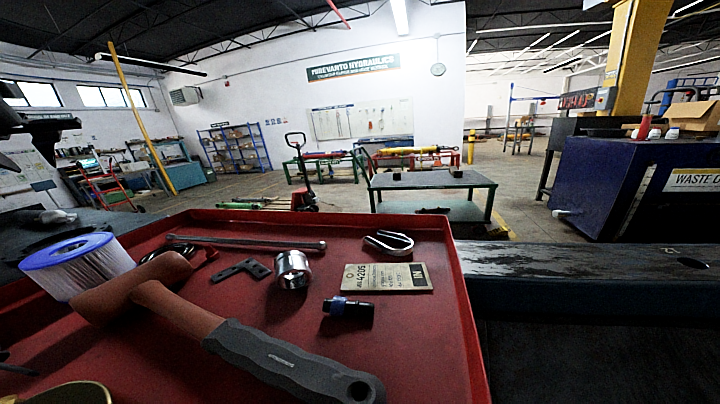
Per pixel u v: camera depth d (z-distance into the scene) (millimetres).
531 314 350
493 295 238
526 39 6022
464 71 4120
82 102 4218
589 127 1699
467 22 4906
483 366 114
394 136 5113
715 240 1180
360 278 246
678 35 5126
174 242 380
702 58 7355
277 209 2611
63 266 206
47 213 482
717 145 956
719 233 1153
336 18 4141
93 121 4483
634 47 1744
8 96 209
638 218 1263
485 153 6278
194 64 5290
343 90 4861
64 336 172
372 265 269
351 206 2799
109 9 2801
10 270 285
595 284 201
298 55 4688
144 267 227
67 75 3864
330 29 4275
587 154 1500
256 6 3538
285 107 5384
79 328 183
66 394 98
